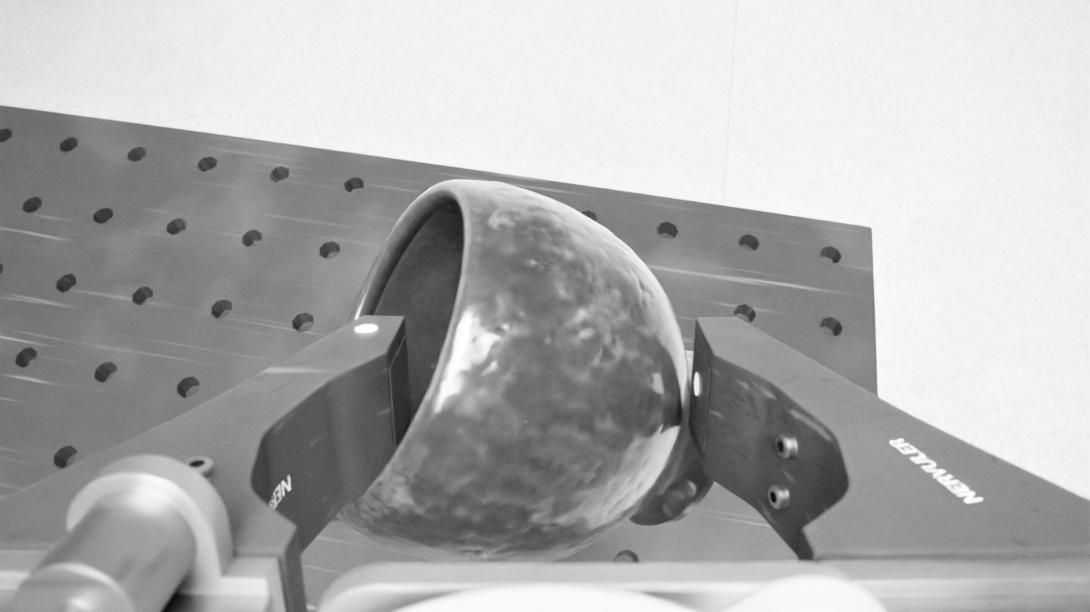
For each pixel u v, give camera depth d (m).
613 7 1.646
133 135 0.515
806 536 0.090
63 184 0.495
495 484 0.139
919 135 1.479
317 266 0.465
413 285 0.203
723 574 0.066
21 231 0.477
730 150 1.456
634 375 0.149
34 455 0.406
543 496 0.143
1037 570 0.085
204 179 0.497
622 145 1.460
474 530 0.145
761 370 0.135
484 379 0.135
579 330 0.143
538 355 0.138
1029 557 0.087
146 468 0.080
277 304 0.452
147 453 0.107
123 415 0.418
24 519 0.091
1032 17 1.648
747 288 0.460
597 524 0.156
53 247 0.471
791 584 0.064
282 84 1.532
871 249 0.474
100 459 0.105
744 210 0.487
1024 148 1.466
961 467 0.104
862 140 1.471
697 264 0.468
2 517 0.092
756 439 0.136
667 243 0.475
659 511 0.187
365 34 1.602
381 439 0.145
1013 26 1.633
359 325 0.155
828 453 0.115
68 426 0.415
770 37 1.606
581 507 0.149
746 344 0.146
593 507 0.151
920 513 0.094
